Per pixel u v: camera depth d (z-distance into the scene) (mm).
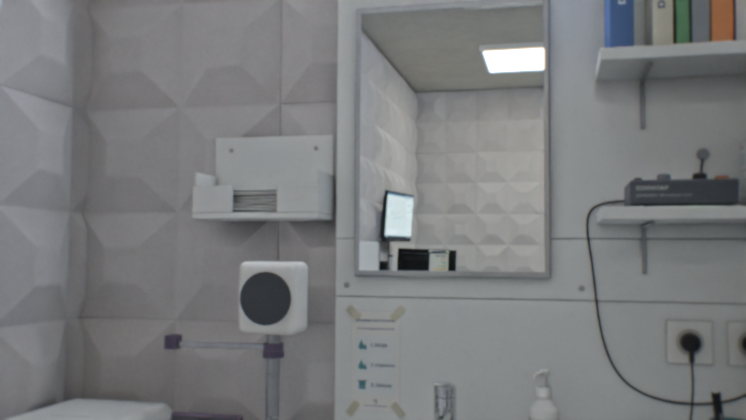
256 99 1831
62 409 1608
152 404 1663
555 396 1597
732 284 1535
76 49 1899
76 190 1888
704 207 1367
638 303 1572
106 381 1841
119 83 1890
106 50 1897
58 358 1777
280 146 1771
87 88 1919
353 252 1709
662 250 1567
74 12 1897
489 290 1639
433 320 1661
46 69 1753
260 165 1779
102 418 1519
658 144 1581
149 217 1875
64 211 1851
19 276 1664
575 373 1591
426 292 1668
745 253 1533
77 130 1895
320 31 1772
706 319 1542
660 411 1551
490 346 1632
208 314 1827
